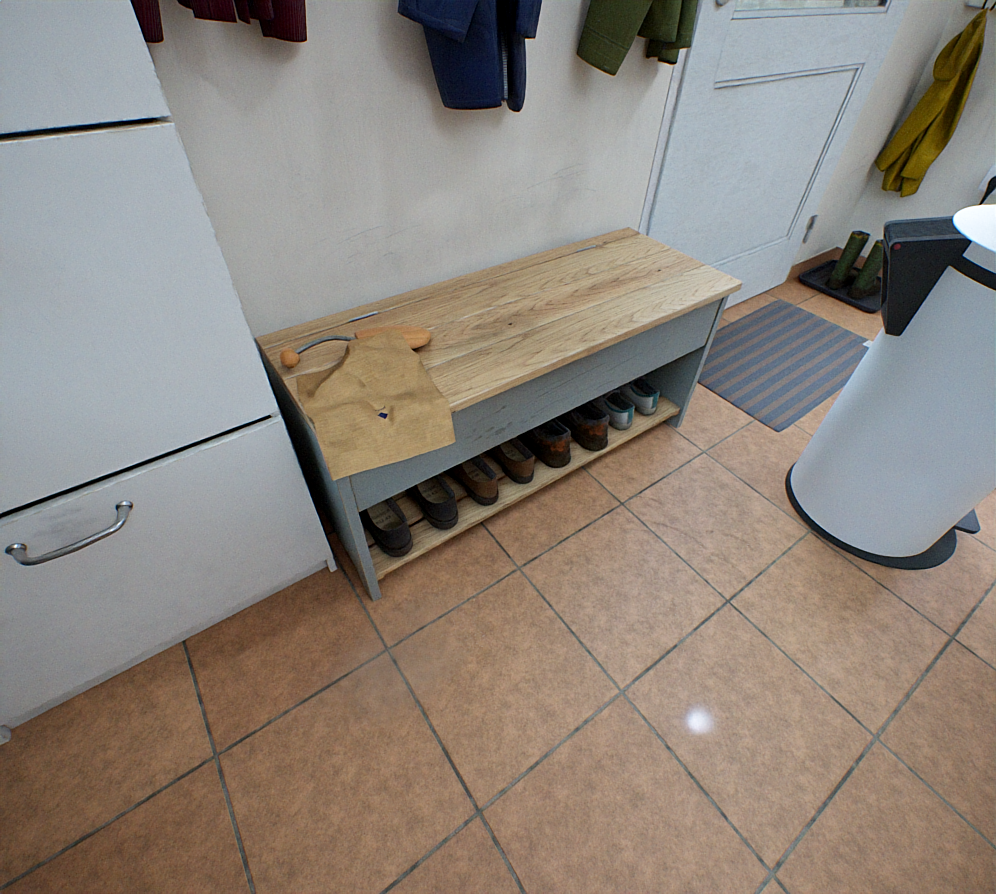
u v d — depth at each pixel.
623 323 1.020
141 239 0.554
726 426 1.516
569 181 1.193
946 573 1.174
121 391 0.634
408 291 1.086
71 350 0.577
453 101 0.866
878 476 1.071
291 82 0.768
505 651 1.017
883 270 0.992
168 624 0.912
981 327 0.836
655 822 0.823
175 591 0.876
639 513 1.274
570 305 1.064
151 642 0.914
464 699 0.950
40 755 0.866
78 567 0.742
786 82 1.433
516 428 1.022
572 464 1.285
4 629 0.731
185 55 0.683
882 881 0.778
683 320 1.159
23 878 0.751
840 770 0.883
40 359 0.564
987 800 0.857
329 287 1.000
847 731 0.928
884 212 2.116
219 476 0.792
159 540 0.796
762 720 0.937
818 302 2.076
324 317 1.004
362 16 0.772
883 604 1.113
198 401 0.700
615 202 1.322
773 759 0.892
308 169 0.853
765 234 1.867
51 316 0.547
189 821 0.807
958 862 0.796
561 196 1.205
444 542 1.197
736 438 1.480
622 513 1.273
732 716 0.941
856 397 1.088
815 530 1.245
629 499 1.306
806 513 1.261
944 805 0.850
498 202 1.113
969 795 0.861
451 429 0.831
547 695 0.960
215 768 0.859
